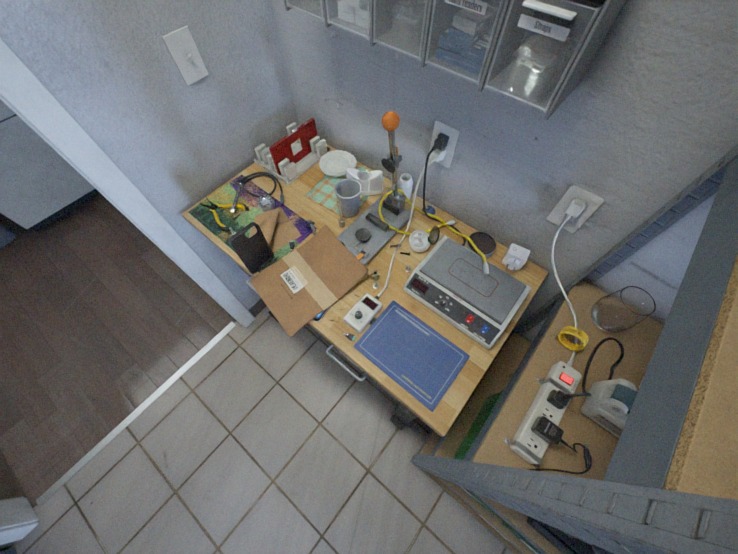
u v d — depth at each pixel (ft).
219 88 2.959
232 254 3.066
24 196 6.114
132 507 4.404
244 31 2.847
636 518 0.723
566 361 2.400
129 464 4.656
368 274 2.945
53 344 5.551
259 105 3.390
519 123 2.193
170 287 6.081
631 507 0.754
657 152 1.802
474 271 2.690
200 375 5.271
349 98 3.091
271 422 4.914
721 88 1.477
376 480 4.534
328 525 4.290
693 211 1.887
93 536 4.252
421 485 4.500
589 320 2.558
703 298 1.034
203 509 4.387
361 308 2.686
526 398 2.274
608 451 2.108
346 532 4.251
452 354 2.558
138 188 2.899
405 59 2.417
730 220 1.191
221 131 3.218
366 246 3.027
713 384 0.797
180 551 4.169
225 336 5.596
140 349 5.495
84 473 4.605
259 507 4.392
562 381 2.221
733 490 0.689
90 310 5.861
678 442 0.767
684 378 0.881
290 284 2.851
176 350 5.481
